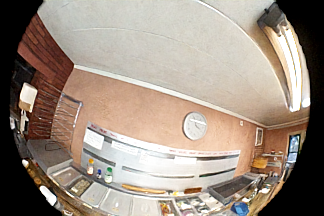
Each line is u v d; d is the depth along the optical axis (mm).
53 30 250
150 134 871
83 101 823
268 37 112
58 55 534
